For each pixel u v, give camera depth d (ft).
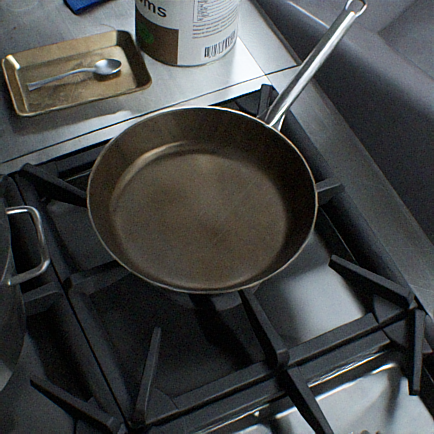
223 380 3.545
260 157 3.984
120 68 4.379
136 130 3.905
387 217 4.010
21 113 4.121
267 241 3.780
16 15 4.559
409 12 6.549
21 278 3.106
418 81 5.043
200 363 3.754
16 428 3.542
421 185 5.361
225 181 3.934
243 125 3.971
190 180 3.926
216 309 3.893
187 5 4.073
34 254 3.772
